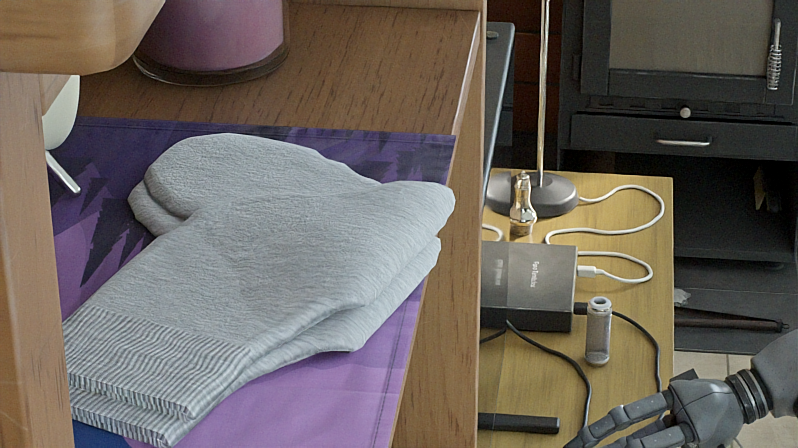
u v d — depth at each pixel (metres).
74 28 0.199
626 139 3.646
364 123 0.895
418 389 1.137
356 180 0.813
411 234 0.738
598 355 2.426
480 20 1.022
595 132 3.648
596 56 3.550
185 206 0.795
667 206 2.826
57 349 0.250
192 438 0.666
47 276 0.244
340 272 0.712
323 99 0.919
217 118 0.901
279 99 0.919
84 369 0.681
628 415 2.092
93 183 0.840
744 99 3.551
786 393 2.099
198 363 0.685
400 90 0.928
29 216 0.235
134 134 0.884
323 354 0.714
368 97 0.921
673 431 2.079
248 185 0.809
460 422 1.145
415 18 1.010
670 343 2.486
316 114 0.904
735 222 3.840
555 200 2.797
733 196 3.941
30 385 0.239
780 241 3.769
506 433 2.307
